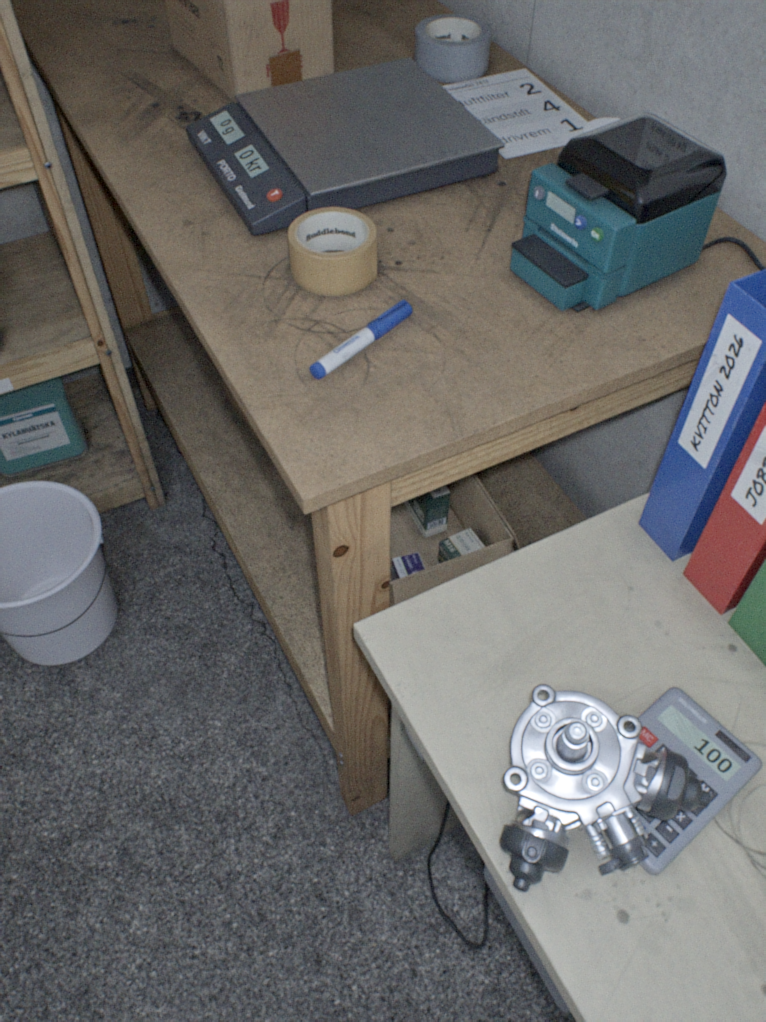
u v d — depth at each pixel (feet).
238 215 3.386
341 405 2.733
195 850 4.764
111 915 4.555
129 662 5.485
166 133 3.775
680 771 2.219
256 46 3.772
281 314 3.011
